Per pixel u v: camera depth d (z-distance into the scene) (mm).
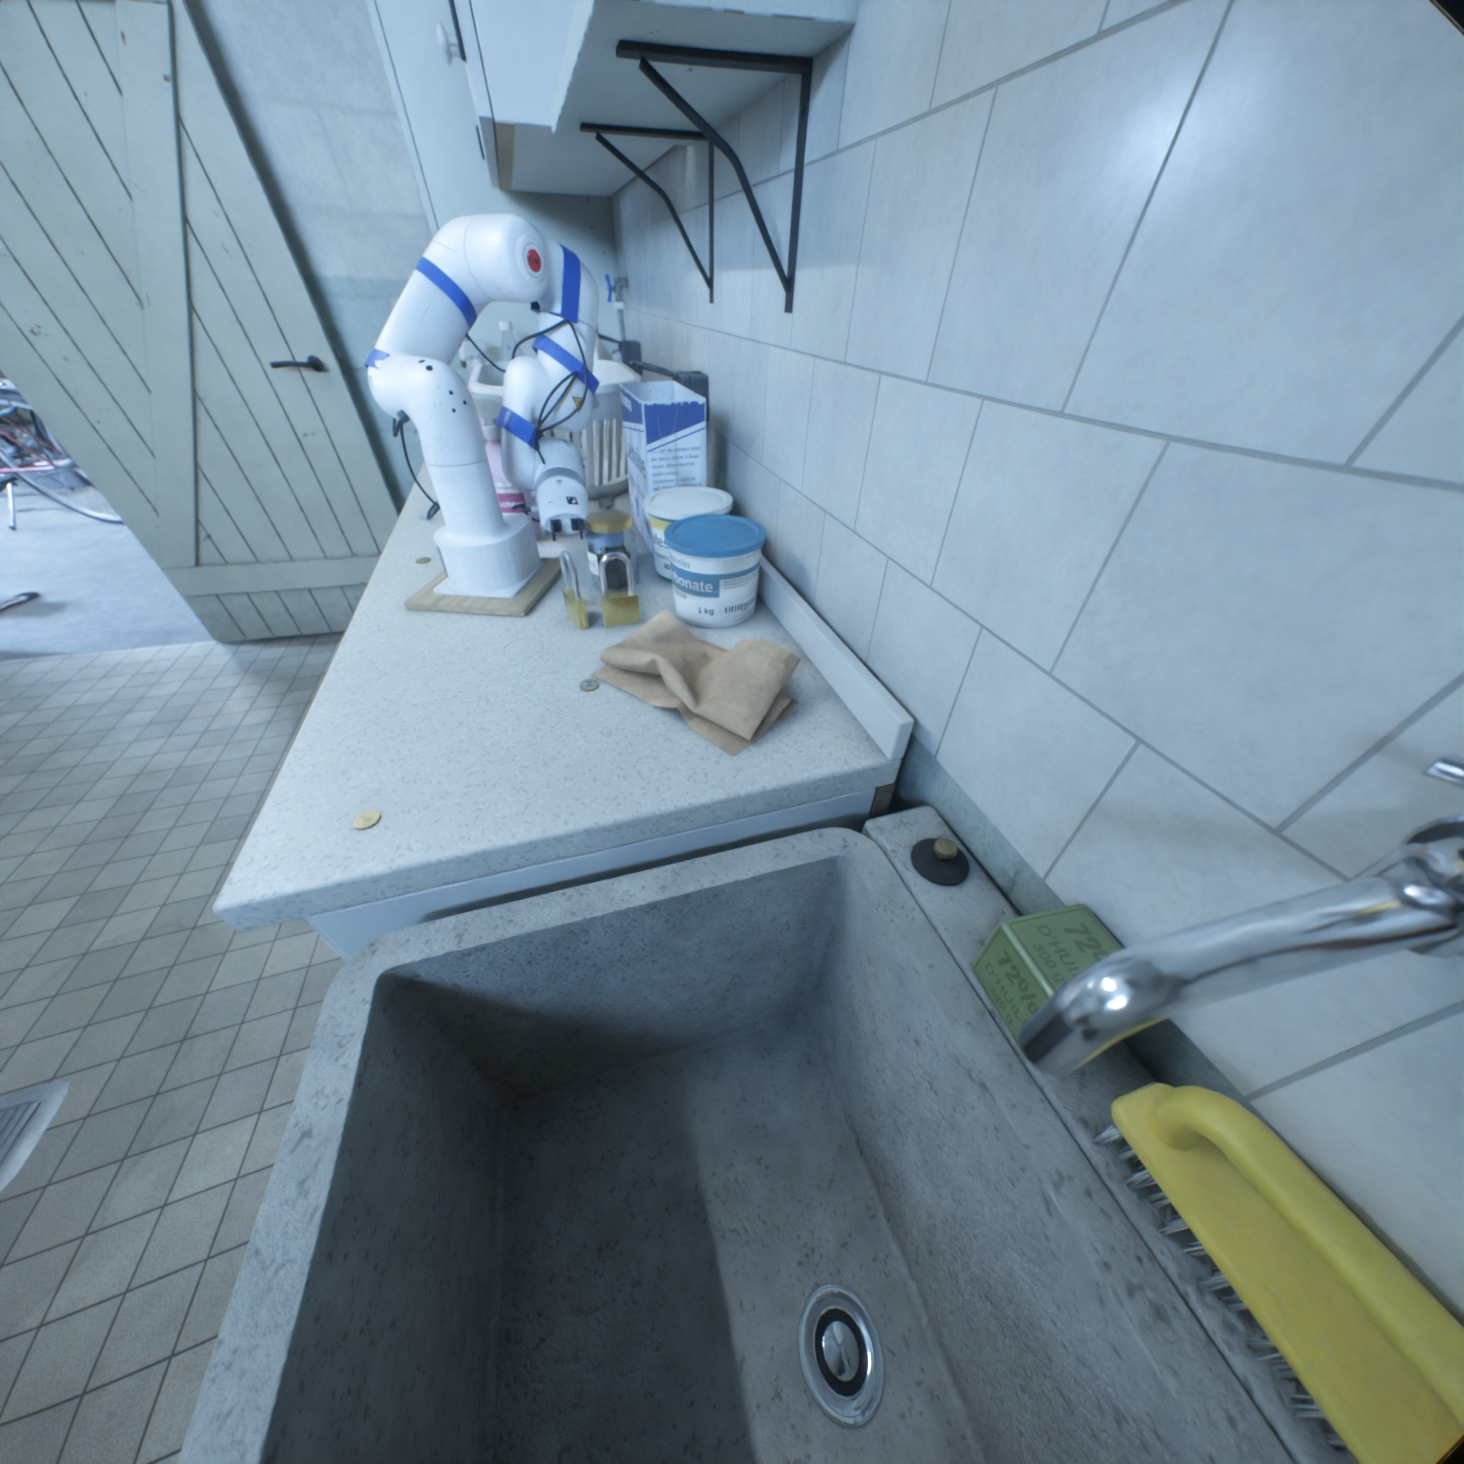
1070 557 354
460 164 1427
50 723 2012
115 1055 1172
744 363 819
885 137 456
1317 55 229
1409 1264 271
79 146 1581
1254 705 275
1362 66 219
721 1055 667
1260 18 243
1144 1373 284
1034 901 456
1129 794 345
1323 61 228
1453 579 214
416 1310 392
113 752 1892
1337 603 242
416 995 453
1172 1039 362
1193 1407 269
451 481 717
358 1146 356
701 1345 493
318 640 2479
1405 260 215
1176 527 293
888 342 490
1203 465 278
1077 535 347
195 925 1391
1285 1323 264
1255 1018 304
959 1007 398
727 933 534
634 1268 528
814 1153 593
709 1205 561
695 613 739
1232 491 268
